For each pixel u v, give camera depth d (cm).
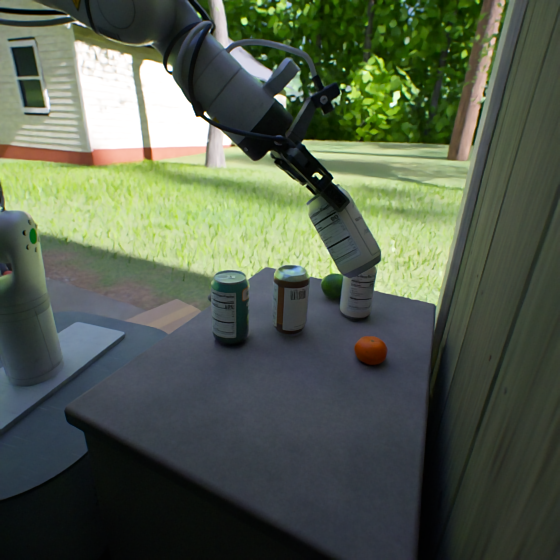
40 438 55.3
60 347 69.8
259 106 38.6
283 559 34.9
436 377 75.7
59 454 52.8
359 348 55.5
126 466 43.6
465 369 43.9
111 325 87.4
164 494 41.5
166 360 54.7
